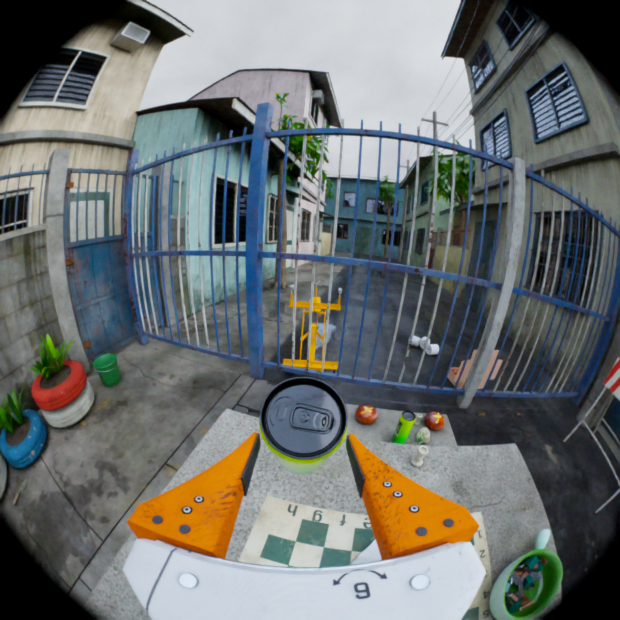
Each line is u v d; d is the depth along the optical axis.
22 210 0.780
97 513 0.440
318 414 0.132
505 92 1.815
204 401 1.467
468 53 2.160
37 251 0.735
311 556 0.226
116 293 1.728
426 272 1.288
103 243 1.462
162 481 0.803
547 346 2.025
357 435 0.829
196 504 0.060
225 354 1.829
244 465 0.094
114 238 1.568
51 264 0.904
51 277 0.927
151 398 1.368
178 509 0.054
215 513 0.058
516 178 0.899
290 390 0.142
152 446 0.991
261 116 1.092
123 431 1.009
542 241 2.151
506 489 0.293
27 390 0.662
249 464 0.098
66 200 0.895
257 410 1.477
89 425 0.922
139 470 0.808
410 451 0.448
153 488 0.743
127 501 0.604
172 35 1.102
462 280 1.249
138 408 1.238
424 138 0.994
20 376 0.608
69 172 0.804
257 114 1.089
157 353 1.959
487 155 0.922
